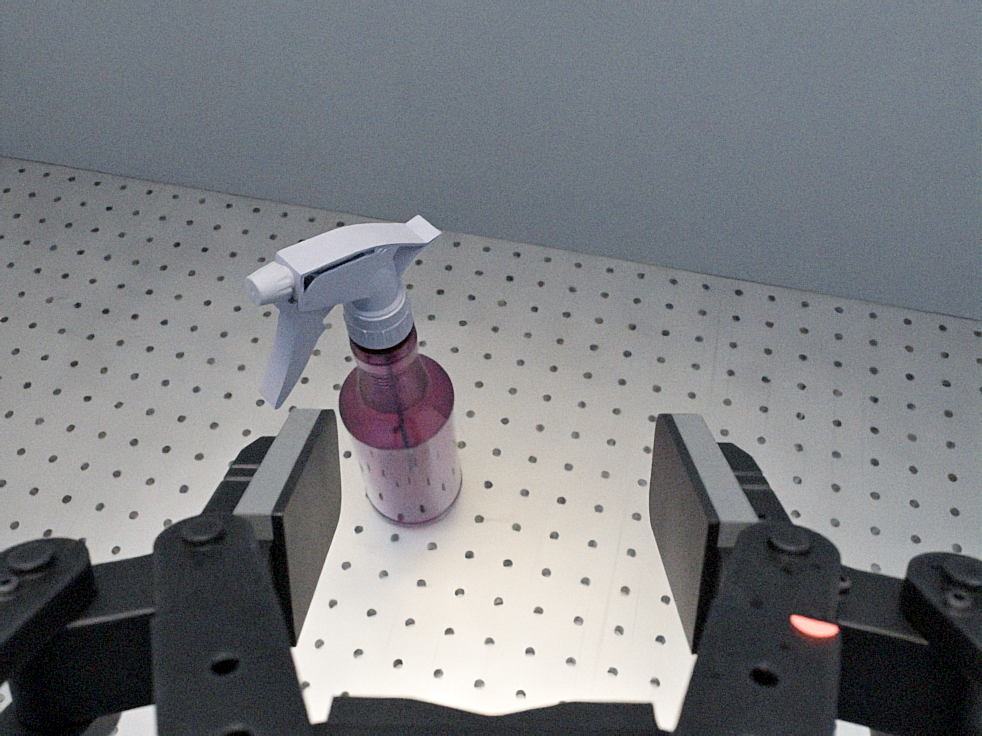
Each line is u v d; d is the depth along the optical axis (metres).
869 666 0.094
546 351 0.612
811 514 0.537
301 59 0.566
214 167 0.684
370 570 0.525
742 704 0.068
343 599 0.515
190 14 0.557
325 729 0.074
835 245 0.589
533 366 0.605
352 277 0.345
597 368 0.602
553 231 0.648
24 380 0.610
